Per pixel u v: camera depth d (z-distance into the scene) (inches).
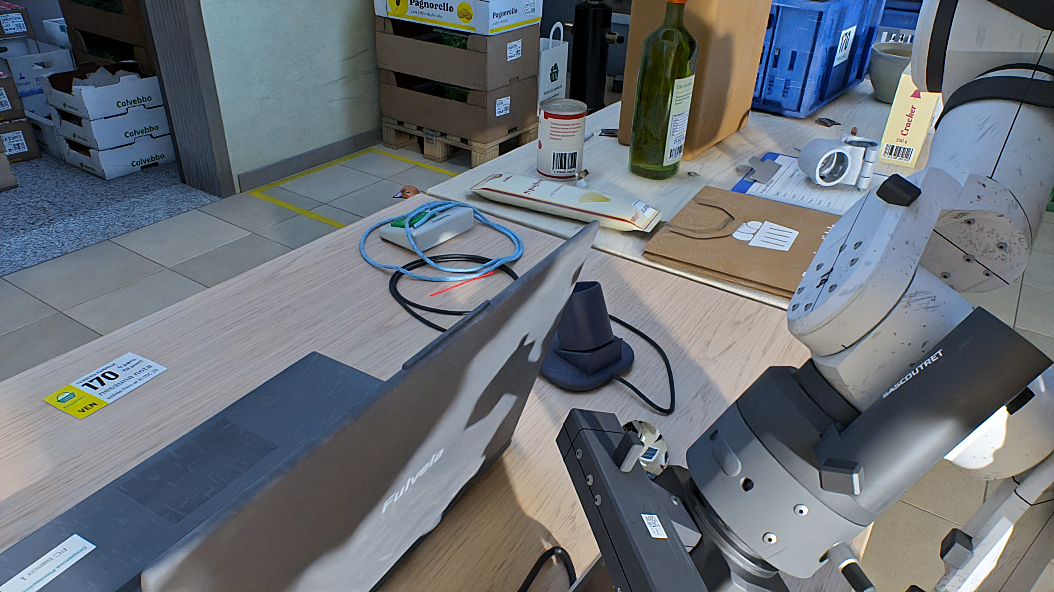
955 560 13.62
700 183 45.85
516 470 23.61
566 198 40.11
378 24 124.53
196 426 24.12
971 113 17.10
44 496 21.95
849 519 13.89
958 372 11.83
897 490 12.42
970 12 18.14
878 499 12.46
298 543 12.83
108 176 116.38
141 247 98.08
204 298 31.75
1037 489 13.26
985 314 11.88
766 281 34.27
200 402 25.85
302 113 120.32
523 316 17.38
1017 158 15.78
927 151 52.91
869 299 13.10
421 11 118.69
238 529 10.52
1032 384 13.20
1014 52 17.79
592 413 16.16
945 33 18.49
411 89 134.24
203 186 114.05
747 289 34.49
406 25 131.20
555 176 45.05
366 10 124.95
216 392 26.35
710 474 14.72
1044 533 14.35
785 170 48.06
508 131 128.36
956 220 14.97
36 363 75.75
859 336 13.32
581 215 39.50
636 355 29.44
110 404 25.58
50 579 18.97
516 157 48.46
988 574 14.05
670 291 34.01
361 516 15.04
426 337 29.90
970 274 16.18
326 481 12.38
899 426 12.20
